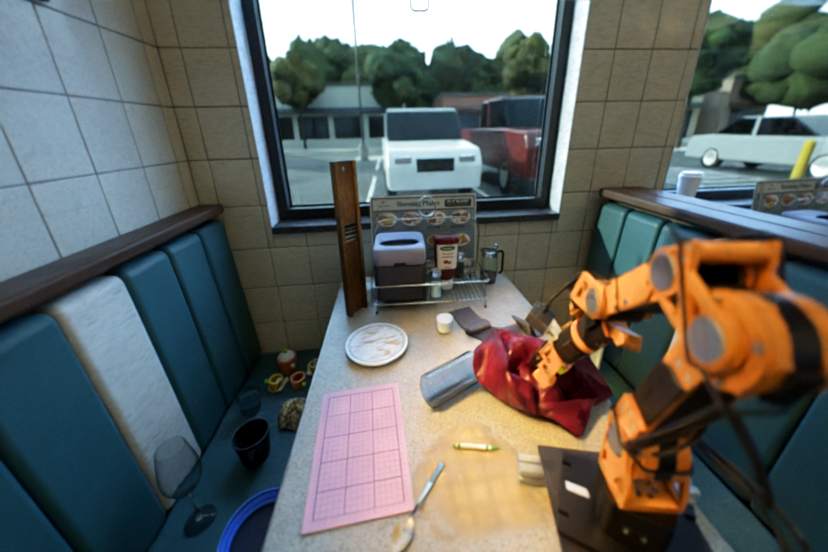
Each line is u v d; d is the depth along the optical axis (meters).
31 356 0.512
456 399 0.686
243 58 1.017
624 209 1.147
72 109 0.692
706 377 0.268
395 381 0.739
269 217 1.177
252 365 1.233
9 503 0.467
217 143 1.072
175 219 0.912
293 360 1.183
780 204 1.313
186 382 0.859
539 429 0.614
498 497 0.501
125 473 0.655
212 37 0.968
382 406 0.669
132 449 0.687
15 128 0.583
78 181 0.696
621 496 0.382
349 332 0.924
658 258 0.319
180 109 1.025
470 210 1.166
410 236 1.054
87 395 0.594
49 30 0.651
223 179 1.114
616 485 0.397
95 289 0.637
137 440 0.692
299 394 1.112
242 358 1.169
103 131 0.764
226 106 1.038
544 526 0.464
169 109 1.001
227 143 1.076
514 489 0.512
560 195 1.280
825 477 0.614
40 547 0.499
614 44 1.102
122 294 0.690
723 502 0.767
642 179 1.294
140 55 0.892
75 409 0.571
